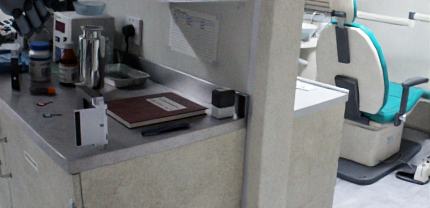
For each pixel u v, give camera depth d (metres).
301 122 1.511
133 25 1.497
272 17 1.164
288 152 1.301
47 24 1.633
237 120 1.194
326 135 1.650
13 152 1.037
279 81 1.221
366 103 2.957
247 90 1.231
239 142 1.217
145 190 0.972
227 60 1.273
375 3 4.288
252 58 1.216
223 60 1.282
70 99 1.140
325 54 2.991
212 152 1.138
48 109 1.037
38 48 1.223
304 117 1.520
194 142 1.084
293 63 1.259
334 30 2.870
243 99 1.216
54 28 1.440
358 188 2.858
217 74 1.297
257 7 1.200
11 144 1.041
